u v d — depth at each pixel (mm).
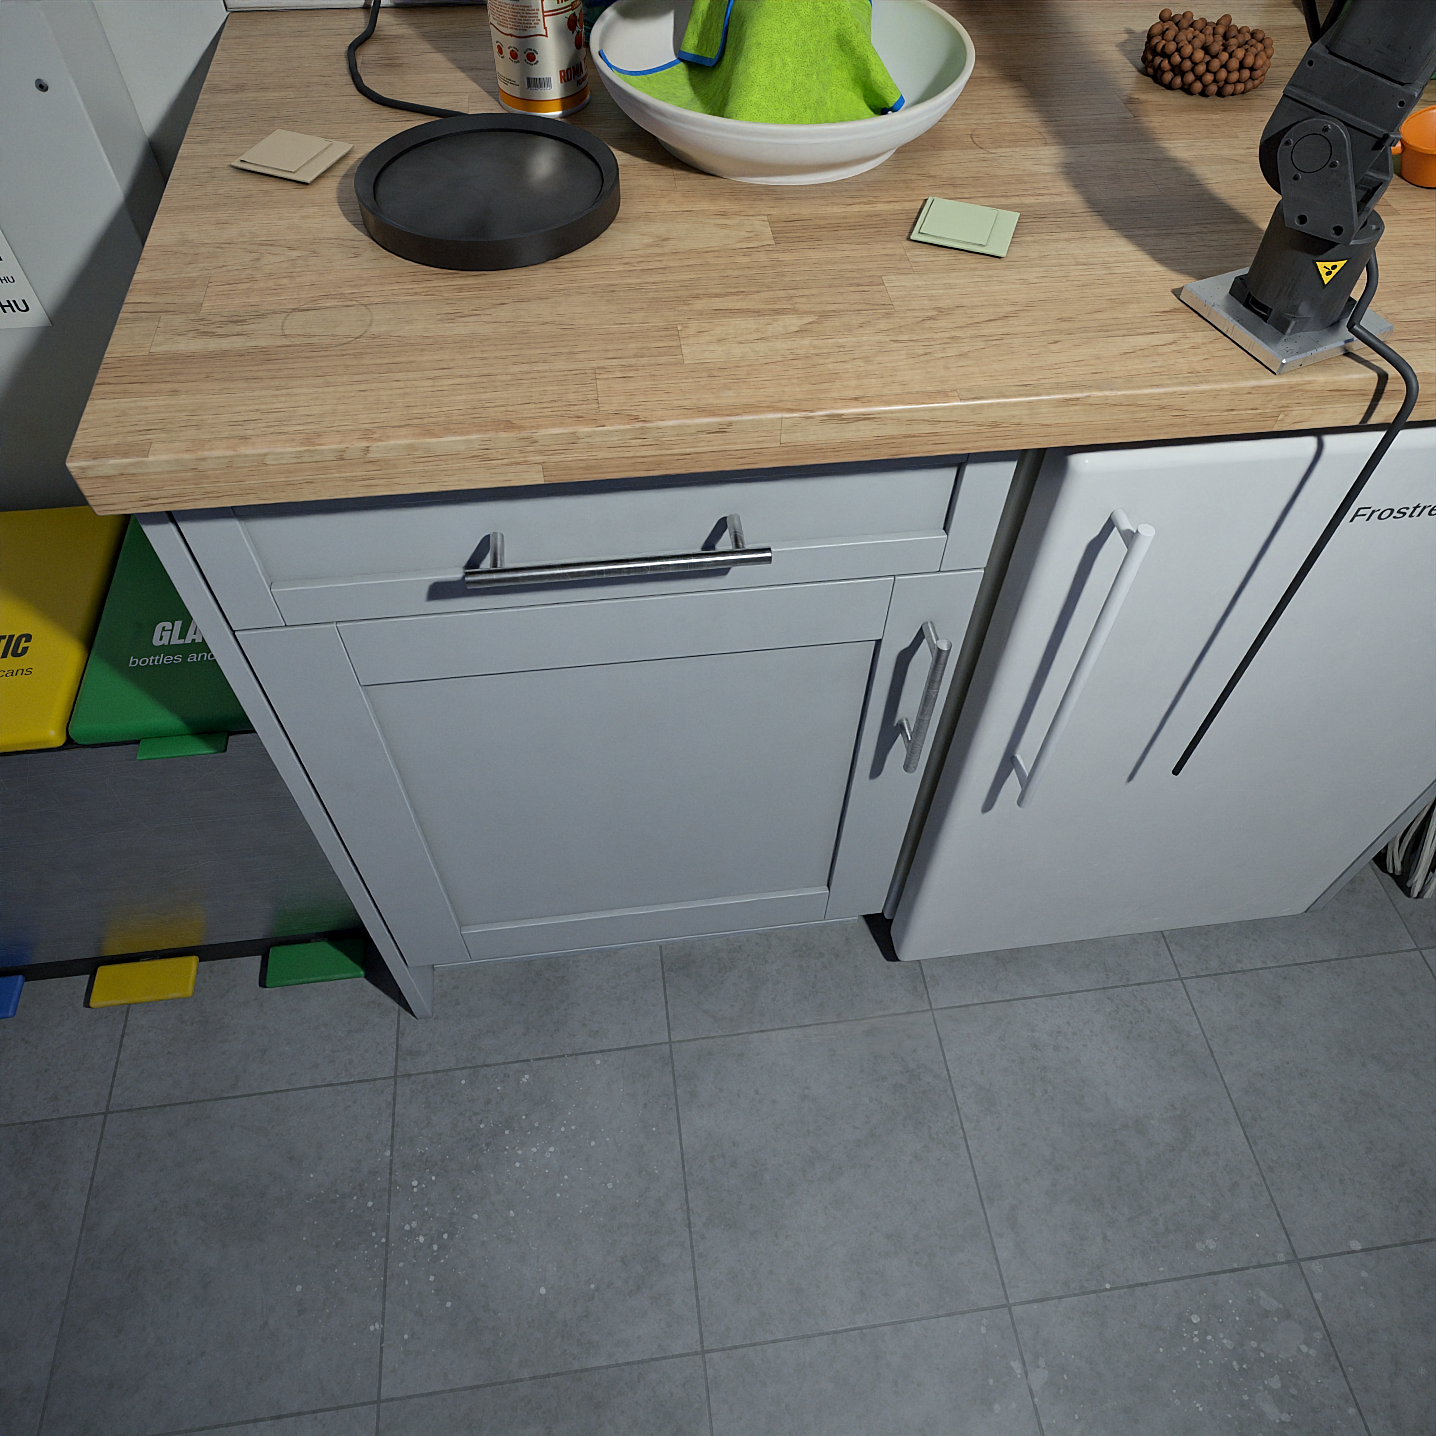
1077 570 790
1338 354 660
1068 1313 1146
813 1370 1109
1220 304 676
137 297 675
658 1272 1161
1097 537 765
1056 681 899
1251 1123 1271
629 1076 1289
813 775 1016
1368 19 541
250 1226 1180
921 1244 1184
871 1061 1307
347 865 1017
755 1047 1314
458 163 756
